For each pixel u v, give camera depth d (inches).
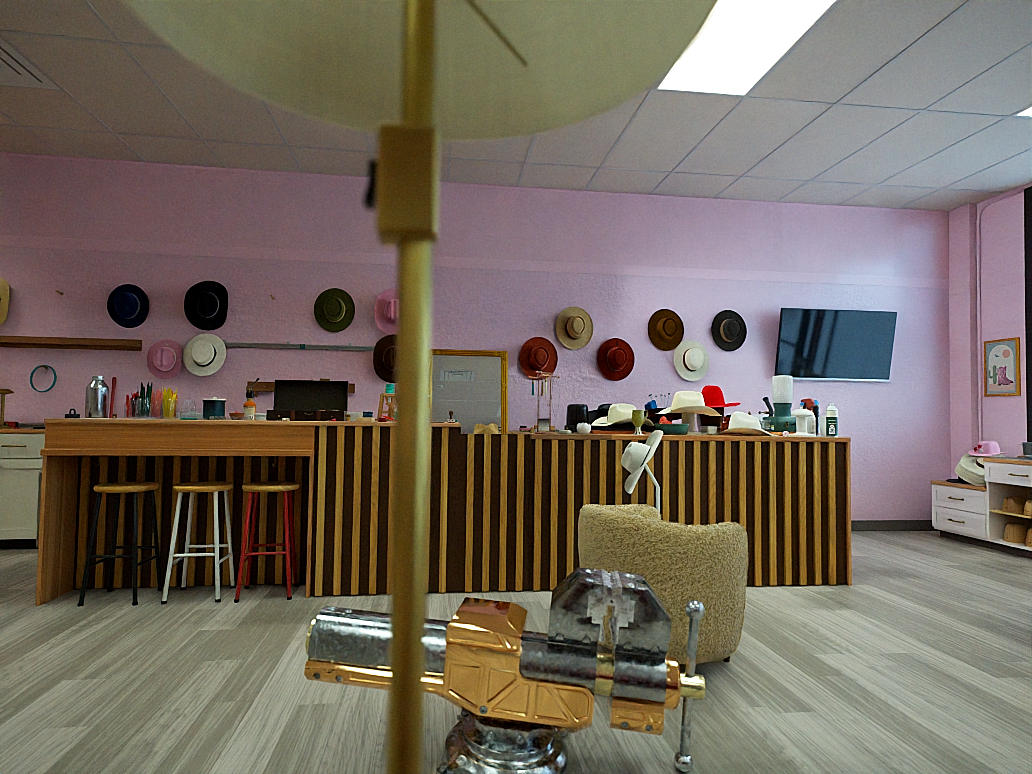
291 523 145.20
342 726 81.34
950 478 235.29
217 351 200.93
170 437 134.99
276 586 145.94
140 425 134.30
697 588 94.02
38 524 136.02
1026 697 93.74
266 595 138.73
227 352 203.23
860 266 233.55
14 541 183.04
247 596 137.86
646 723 69.13
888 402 233.15
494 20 22.81
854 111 162.75
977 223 228.83
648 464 148.40
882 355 229.22
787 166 198.11
